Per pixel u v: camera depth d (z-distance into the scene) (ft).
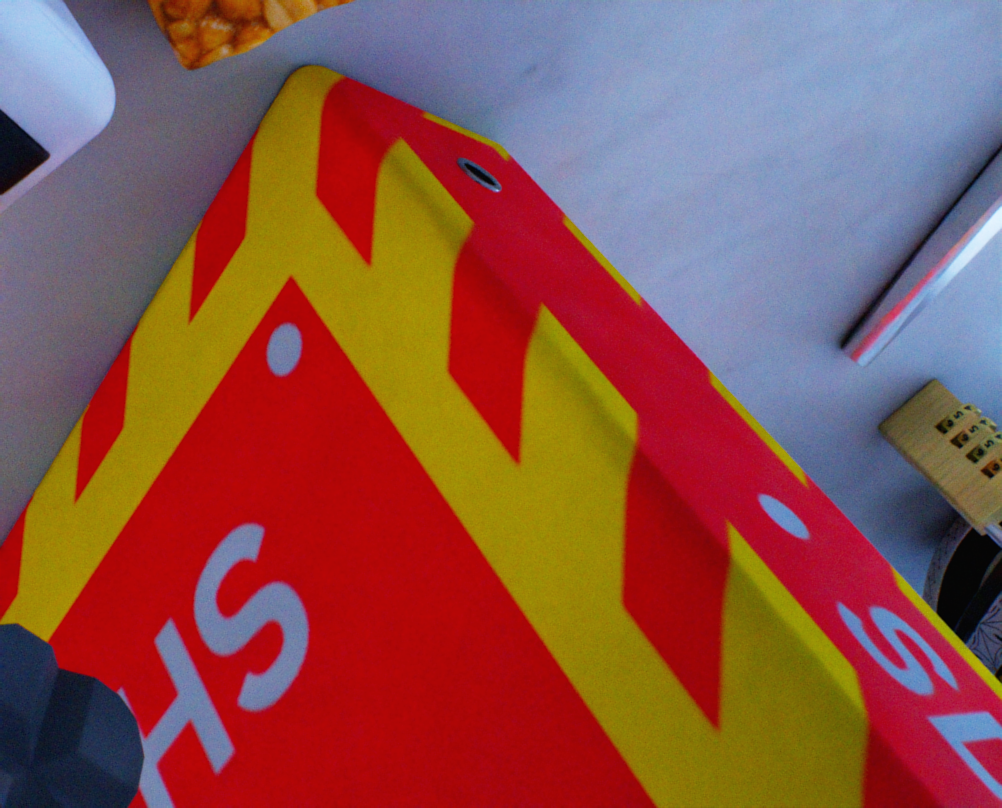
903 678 0.512
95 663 0.764
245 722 0.667
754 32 0.890
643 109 0.887
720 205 1.006
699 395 0.651
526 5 0.773
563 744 0.532
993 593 1.520
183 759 0.697
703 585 0.499
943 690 0.528
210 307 0.736
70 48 0.528
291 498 0.667
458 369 0.600
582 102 0.853
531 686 0.547
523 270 0.640
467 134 0.795
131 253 0.752
